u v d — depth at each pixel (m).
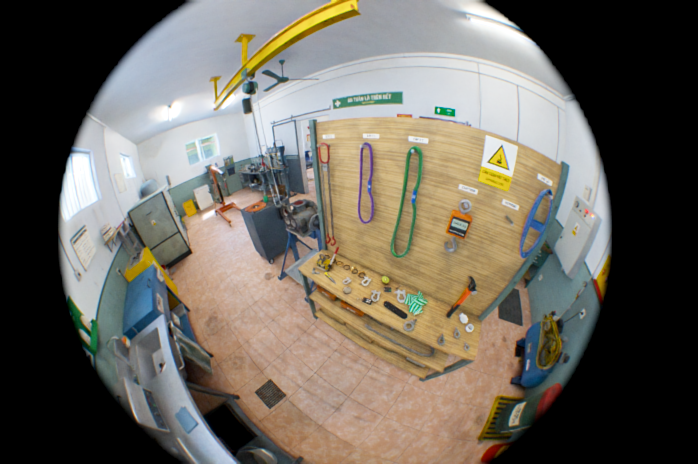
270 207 2.125
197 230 3.672
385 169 0.766
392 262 1.035
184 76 0.983
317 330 1.609
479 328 0.666
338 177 0.981
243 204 4.864
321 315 1.631
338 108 2.908
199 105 2.507
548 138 0.655
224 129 4.782
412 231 0.778
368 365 1.247
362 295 1.025
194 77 1.184
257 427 0.588
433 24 0.514
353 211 1.042
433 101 1.799
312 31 0.580
